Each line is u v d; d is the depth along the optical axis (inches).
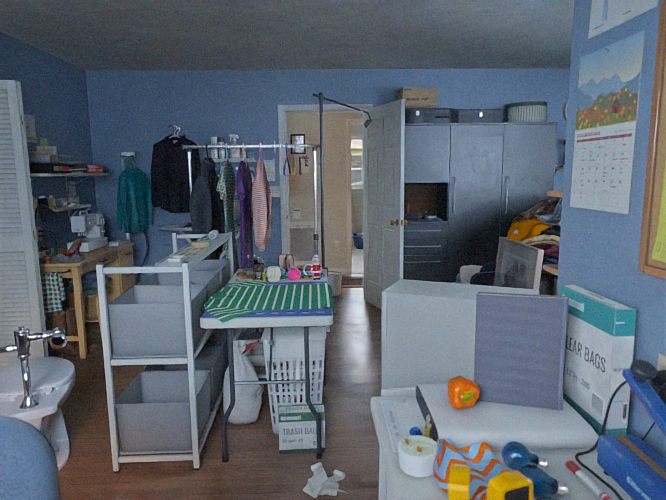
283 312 91.70
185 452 99.06
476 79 203.73
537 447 45.66
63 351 152.55
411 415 52.75
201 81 199.60
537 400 49.29
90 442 103.24
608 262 52.11
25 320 134.52
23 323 133.99
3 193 129.33
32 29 141.94
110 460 96.63
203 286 103.94
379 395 123.27
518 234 153.97
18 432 31.12
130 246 186.04
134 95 199.40
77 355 152.04
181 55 174.57
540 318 48.06
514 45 166.15
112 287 177.21
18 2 119.84
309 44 161.57
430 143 188.60
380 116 188.39
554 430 45.80
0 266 131.68
